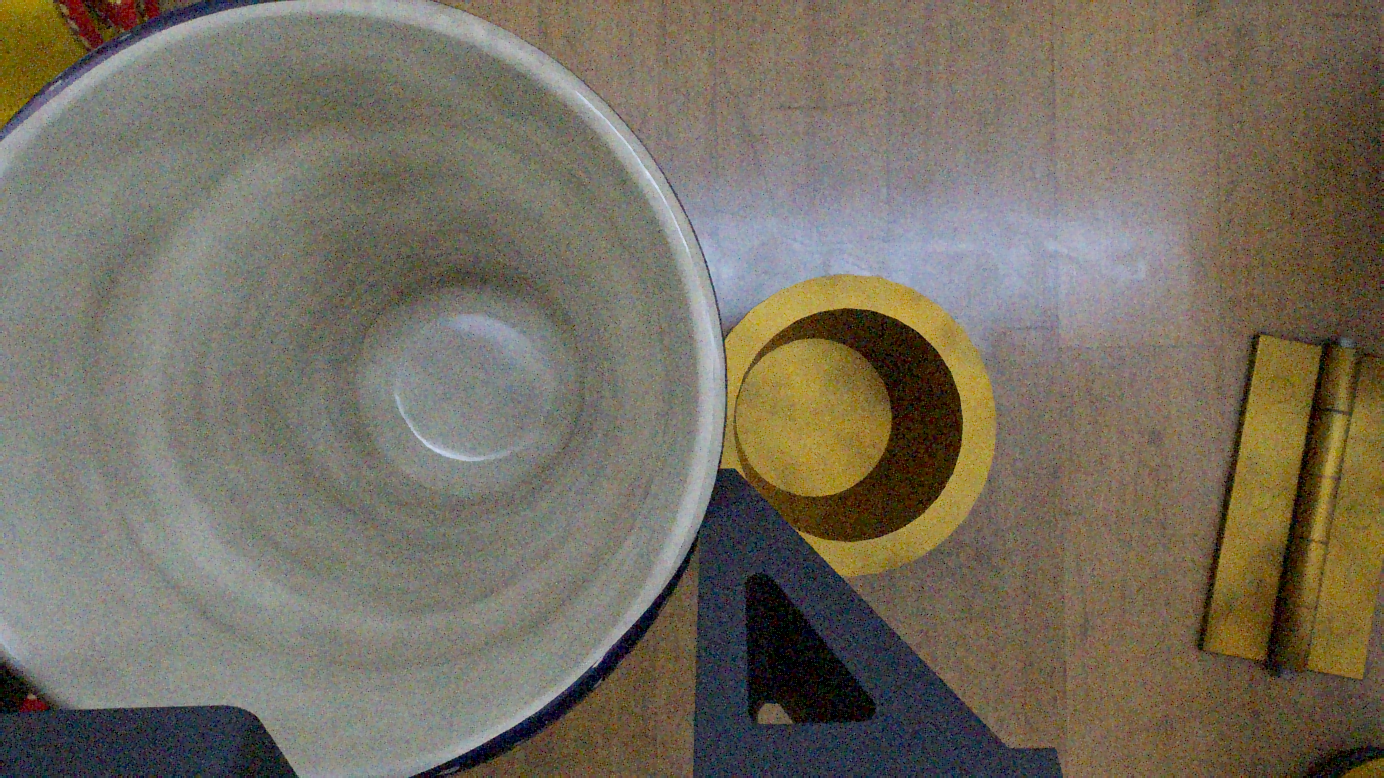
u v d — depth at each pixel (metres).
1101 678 0.258
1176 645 0.260
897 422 0.247
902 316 0.215
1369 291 0.264
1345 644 0.261
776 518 0.116
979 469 0.216
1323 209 0.263
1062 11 0.258
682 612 0.251
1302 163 0.263
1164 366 0.260
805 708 0.117
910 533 0.214
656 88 0.251
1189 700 0.260
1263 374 0.259
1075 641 0.258
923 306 0.215
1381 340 0.264
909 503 0.223
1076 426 0.258
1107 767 0.258
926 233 0.256
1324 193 0.263
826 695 0.109
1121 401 0.259
